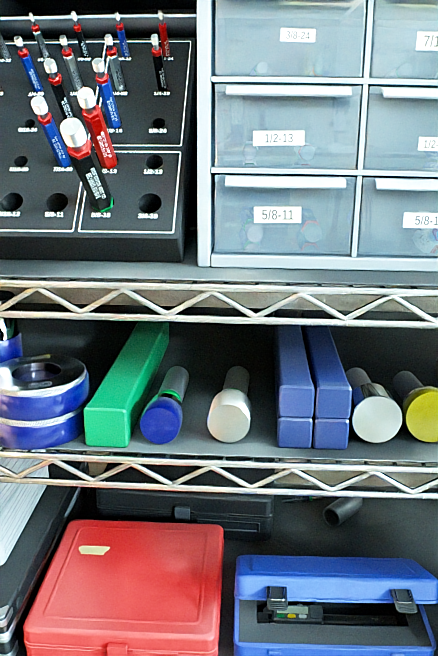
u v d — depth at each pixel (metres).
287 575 0.673
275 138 0.485
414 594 0.659
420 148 0.482
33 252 0.530
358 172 0.490
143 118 0.552
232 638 0.724
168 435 0.541
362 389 0.560
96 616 0.678
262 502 0.871
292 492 0.531
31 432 0.529
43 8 0.817
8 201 0.531
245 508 0.876
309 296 0.475
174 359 0.742
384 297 0.472
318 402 0.526
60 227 0.509
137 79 0.571
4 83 0.576
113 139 0.543
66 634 0.658
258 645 0.670
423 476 1.220
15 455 0.535
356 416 0.539
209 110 0.480
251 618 0.709
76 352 0.761
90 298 1.140
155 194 0.518
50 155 0.539
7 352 0.602
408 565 0.726
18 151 0.542
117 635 0.656
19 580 0.714
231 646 0.712
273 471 0.942
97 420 0.533
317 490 0.530
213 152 0.528
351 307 1.117
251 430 0.574
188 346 0.785
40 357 0.594
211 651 0.659
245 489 0.533
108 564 0.761
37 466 0.538
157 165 0.549
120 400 0.547
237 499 0.874
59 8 0.818
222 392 0.567
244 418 0.538
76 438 0.556
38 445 0.534
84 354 0.755
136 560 0.769
